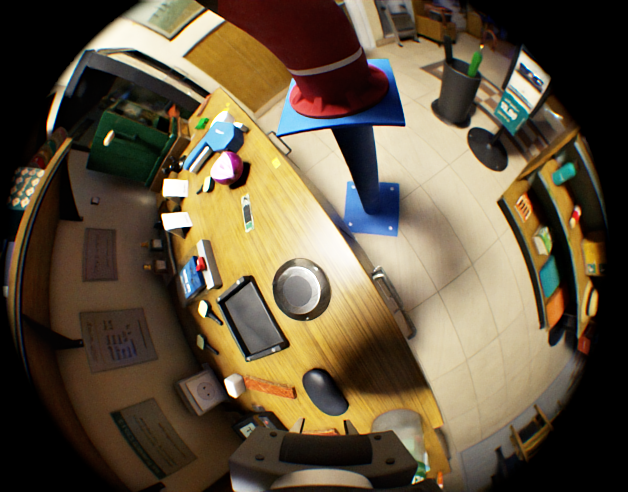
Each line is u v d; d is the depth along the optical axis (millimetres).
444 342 827
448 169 834
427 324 893
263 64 927
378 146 1039
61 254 139
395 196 991
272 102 1401
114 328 242
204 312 352
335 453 62
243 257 321
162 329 378
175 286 450
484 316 708
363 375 223
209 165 393
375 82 187
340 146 418
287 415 277
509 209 542
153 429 159
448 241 858
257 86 1142
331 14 63
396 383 200
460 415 631
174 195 404
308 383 236
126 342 255
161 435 162
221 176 293
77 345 114
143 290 384
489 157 641
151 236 498
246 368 320
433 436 409
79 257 204
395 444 66
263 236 303
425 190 917
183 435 209
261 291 302
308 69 162
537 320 422
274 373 290
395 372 203
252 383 299
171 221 373
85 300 190
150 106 495
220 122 337
